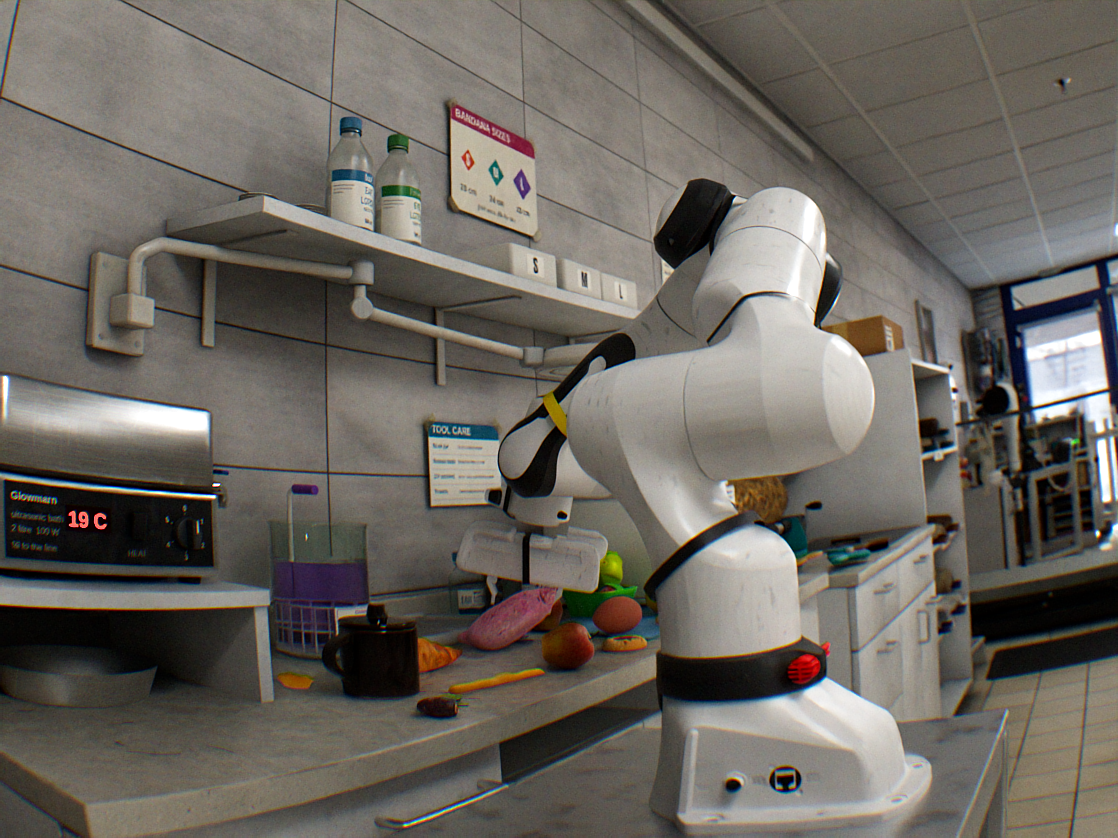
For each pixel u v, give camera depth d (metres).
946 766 0.543
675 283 1.107
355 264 1.259
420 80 1.807
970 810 0.443
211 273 1.225
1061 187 5.575
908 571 2.167
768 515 2.156
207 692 0.744
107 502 0.717
